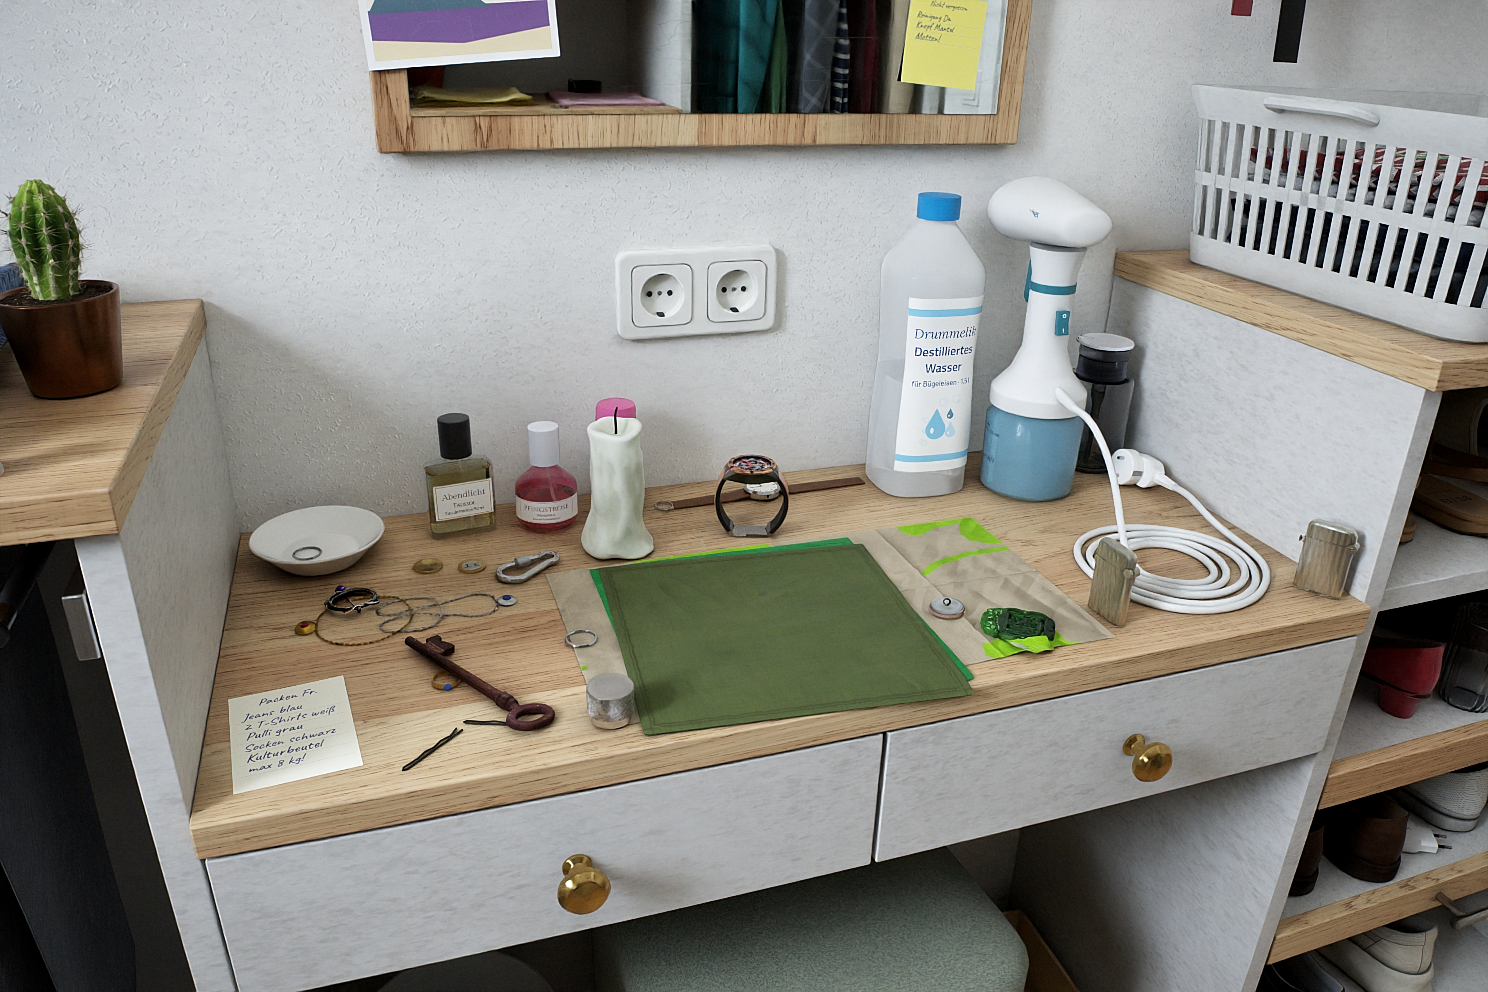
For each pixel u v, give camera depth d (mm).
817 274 1024
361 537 912
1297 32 1025
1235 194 1144
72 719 823
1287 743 903
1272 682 863
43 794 751
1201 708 846
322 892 647
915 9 928
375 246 885
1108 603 831
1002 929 987
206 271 850
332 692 722
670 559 909
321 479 948
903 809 780
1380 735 1056
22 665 744
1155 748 805
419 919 679
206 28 783
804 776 736
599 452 873
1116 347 1063
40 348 607
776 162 967
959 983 931
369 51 804
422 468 974
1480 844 1197
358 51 823
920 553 934
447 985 1154
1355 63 1127
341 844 638
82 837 806
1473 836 1210
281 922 646
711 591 859
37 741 752
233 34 791
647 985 931
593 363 987
